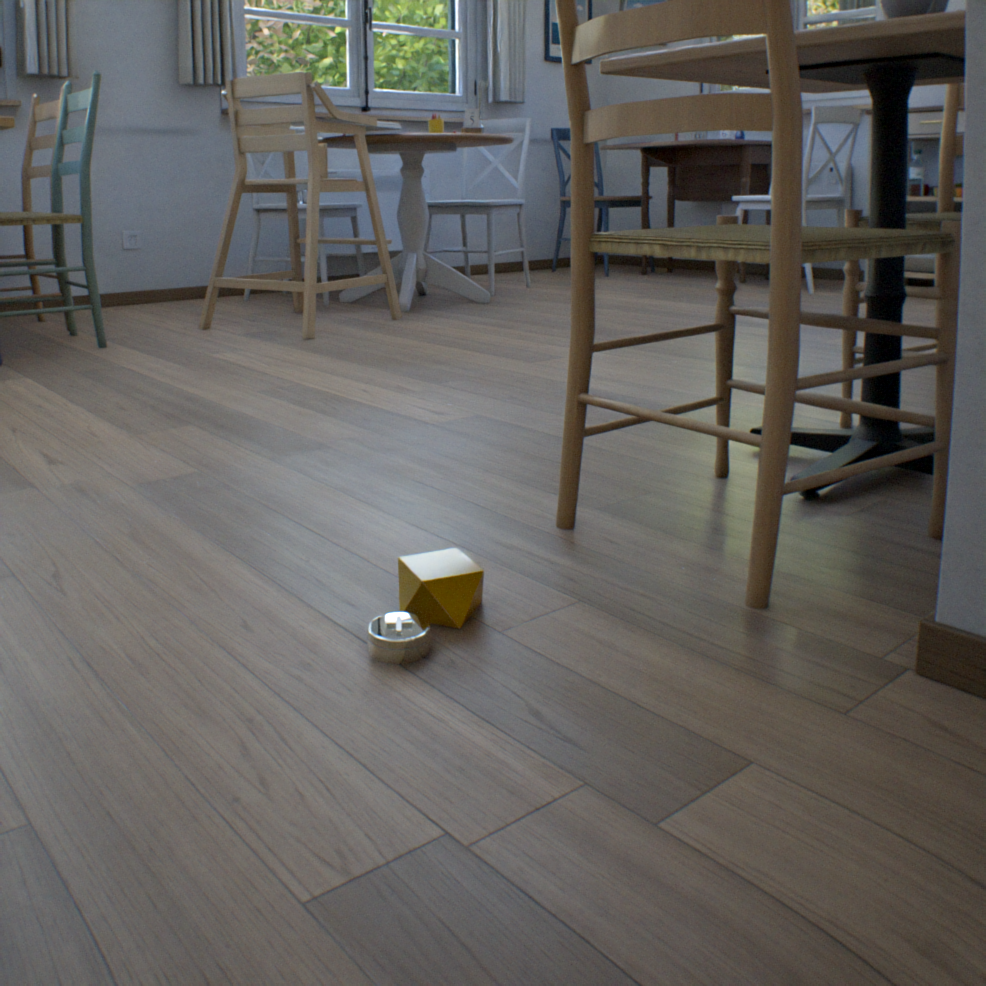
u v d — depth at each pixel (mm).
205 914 655
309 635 1097
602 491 1597
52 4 3903
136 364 2845
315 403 2284
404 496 1585
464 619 1113
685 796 782
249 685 986
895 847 706
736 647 1045
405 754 859
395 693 966
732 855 704
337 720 918
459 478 1678
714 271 5584
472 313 3877
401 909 660
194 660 1040
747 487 1604
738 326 3418
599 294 4490
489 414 2147
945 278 1298
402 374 2623
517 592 1204
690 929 632
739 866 692
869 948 617
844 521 1428
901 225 1600
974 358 909
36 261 3361
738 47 1444
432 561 1159
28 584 1247
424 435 1973
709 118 1165
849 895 659
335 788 809
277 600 1192
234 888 683
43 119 3716
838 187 4851
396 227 5130
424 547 1360
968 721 870
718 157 4967
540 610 1152
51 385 2553
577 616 1134
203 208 4548
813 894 660
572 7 1339
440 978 596
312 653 1054
